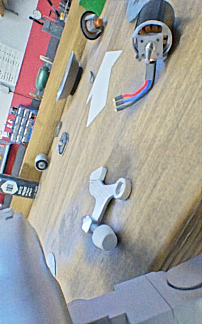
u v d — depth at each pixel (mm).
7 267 64
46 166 657
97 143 256
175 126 124
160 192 120
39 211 565
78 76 550
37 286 60
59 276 249
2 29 2312
